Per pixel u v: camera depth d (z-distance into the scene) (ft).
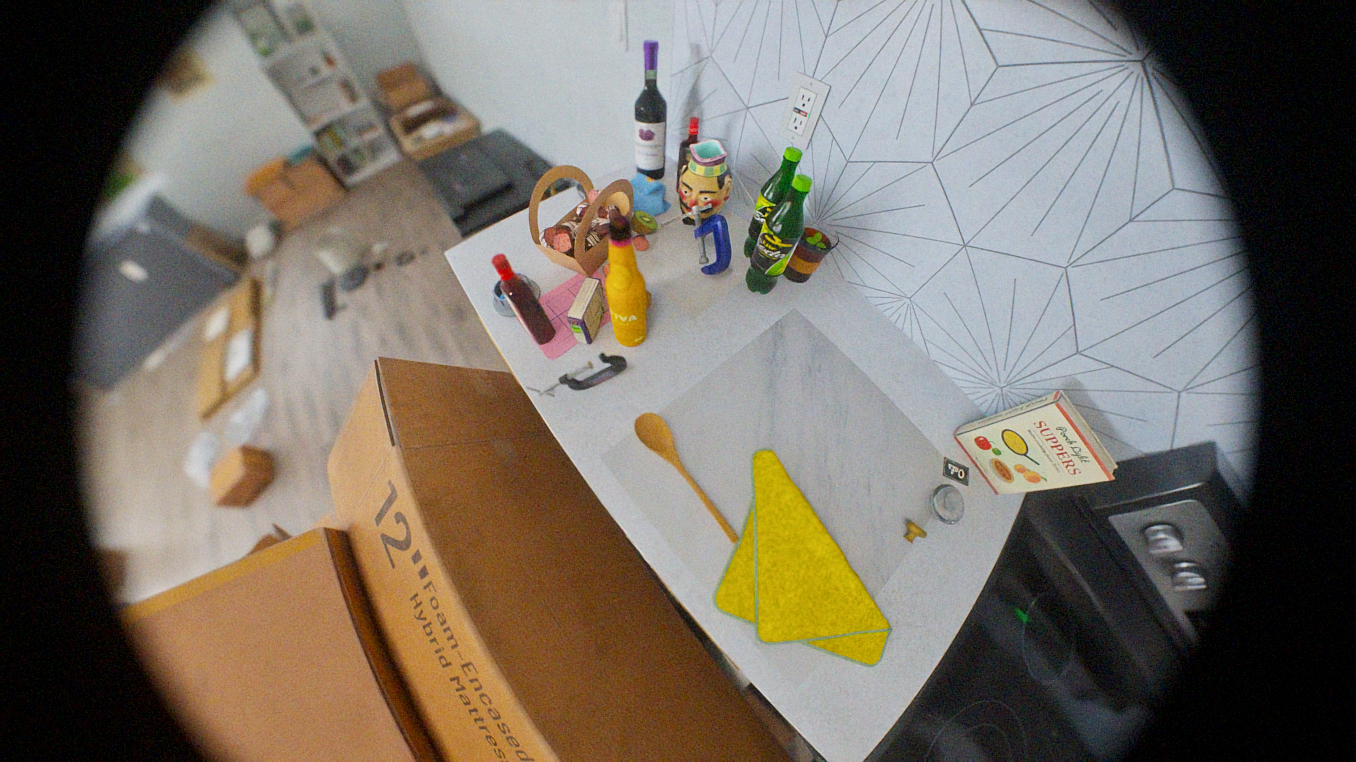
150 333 4.386
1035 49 0.572
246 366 4.521
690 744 1.152
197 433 3.945
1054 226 0.846
